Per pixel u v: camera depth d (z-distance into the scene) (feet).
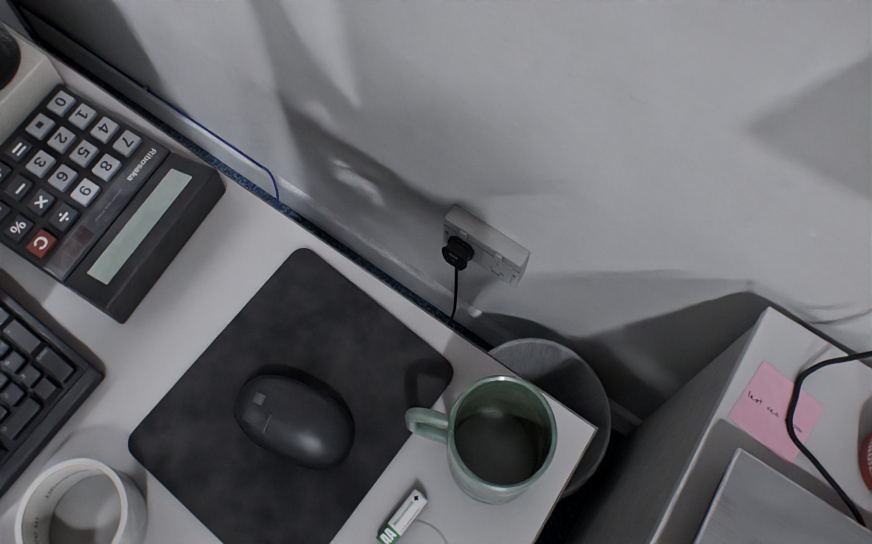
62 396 2.147
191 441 2.130
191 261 2.352
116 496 2.084
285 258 2.359
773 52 2.104
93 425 2.157
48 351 2.162
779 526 2.322
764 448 2.608
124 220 2.319
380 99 3.681
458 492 2.097
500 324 5.062
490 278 4.561
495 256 3.963
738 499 2.352
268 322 2.265
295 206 5.627
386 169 4.265
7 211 2.336
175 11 4.359
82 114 2.471
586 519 4.382
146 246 2.223
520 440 2.133
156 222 2.264
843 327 2.855
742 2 2.041
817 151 2.279
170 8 4.369
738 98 2.307
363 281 2.333
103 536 2.044
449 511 2.078
